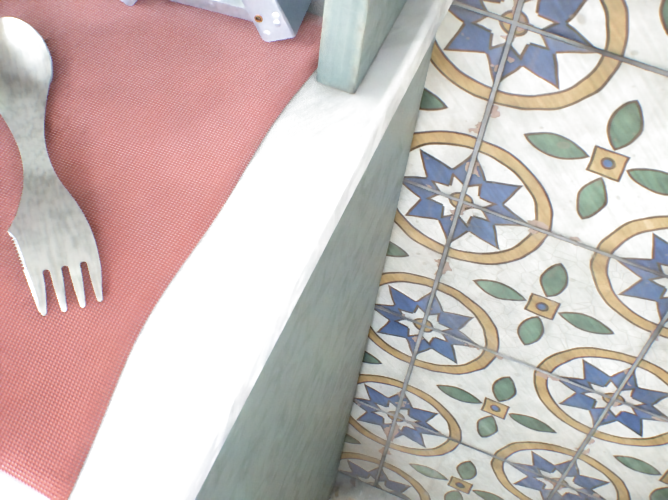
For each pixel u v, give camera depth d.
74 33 0.548
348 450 1.328
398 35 0.570
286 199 0.495
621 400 1.022
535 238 0.896
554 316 0.965
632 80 0.735
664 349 0.939
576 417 1.074
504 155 0.837
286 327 0.596
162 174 0.496
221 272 0.467
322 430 0.985
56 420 0.416
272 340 0.466
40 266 0.449
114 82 0.530
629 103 0.751
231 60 0.546
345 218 0.657
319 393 0.858
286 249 0.477
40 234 0.455
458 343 1.057
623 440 1.072
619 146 0.784
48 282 0.454
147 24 0.557
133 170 0.496
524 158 0.831
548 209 0.864
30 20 0.551
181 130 0.514
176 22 0.560
